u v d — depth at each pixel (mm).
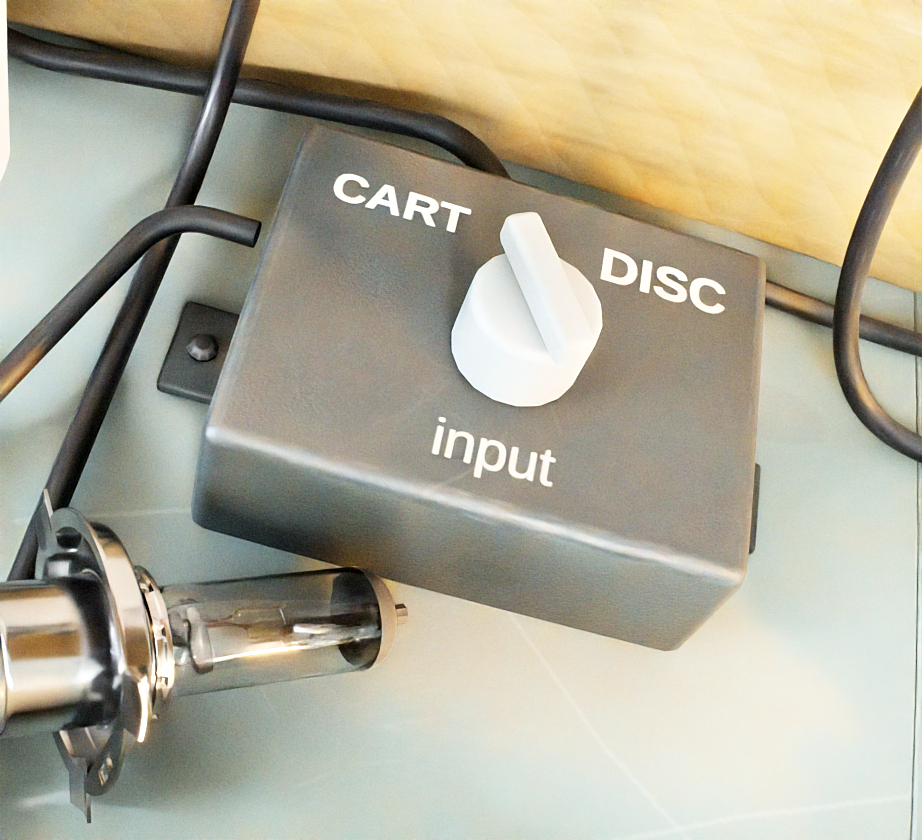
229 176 275
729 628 249
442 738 225
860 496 272
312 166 237
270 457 208
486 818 220
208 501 223
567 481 217
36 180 263
